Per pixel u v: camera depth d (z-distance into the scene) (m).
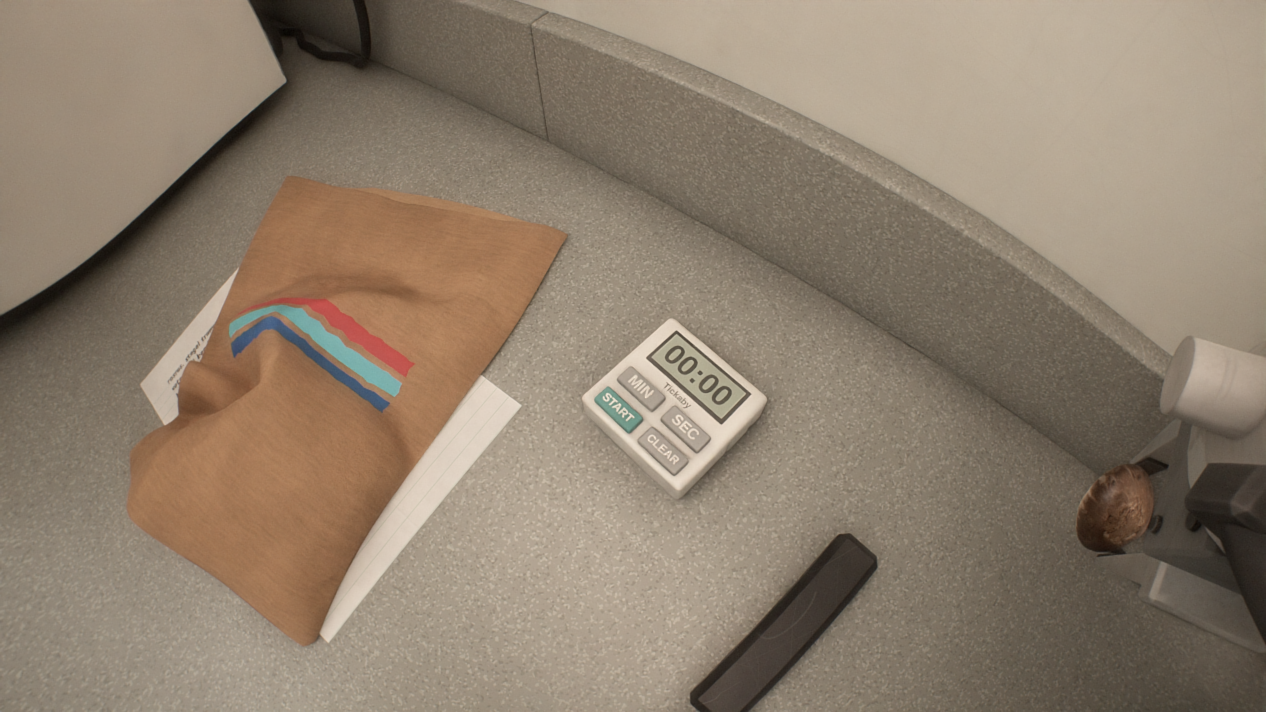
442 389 0.304
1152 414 0.231
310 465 0.251
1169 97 0.152
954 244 0.256
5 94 0.265
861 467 0.299
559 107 0.363
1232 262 0.174
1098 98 0.171
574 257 0.357
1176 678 0.234
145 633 0.238
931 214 0.253
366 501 0.268
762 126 0.278
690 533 0.283
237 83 0.375
